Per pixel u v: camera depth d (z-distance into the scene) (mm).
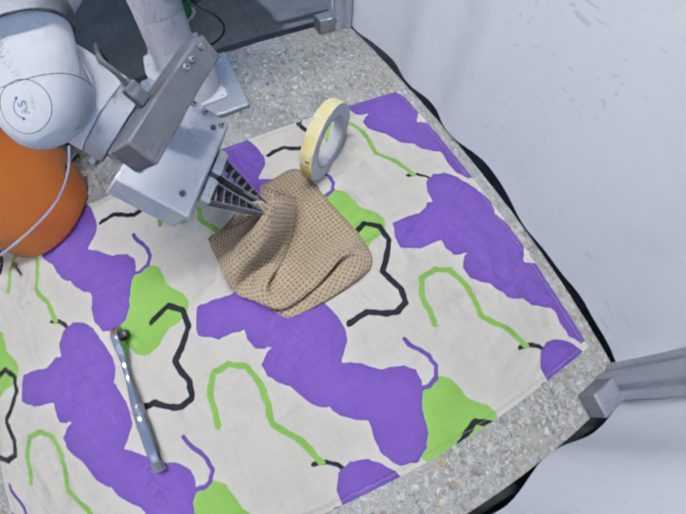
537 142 401
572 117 332
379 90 607
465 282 427
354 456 332
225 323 407
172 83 219
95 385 364
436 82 553
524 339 387
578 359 369
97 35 2159
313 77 627
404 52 595
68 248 458
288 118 574
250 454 333
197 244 460
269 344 394
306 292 407
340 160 526
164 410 354
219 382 372
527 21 326
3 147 305
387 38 636
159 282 433
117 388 364
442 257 445
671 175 237
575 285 414
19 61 154
